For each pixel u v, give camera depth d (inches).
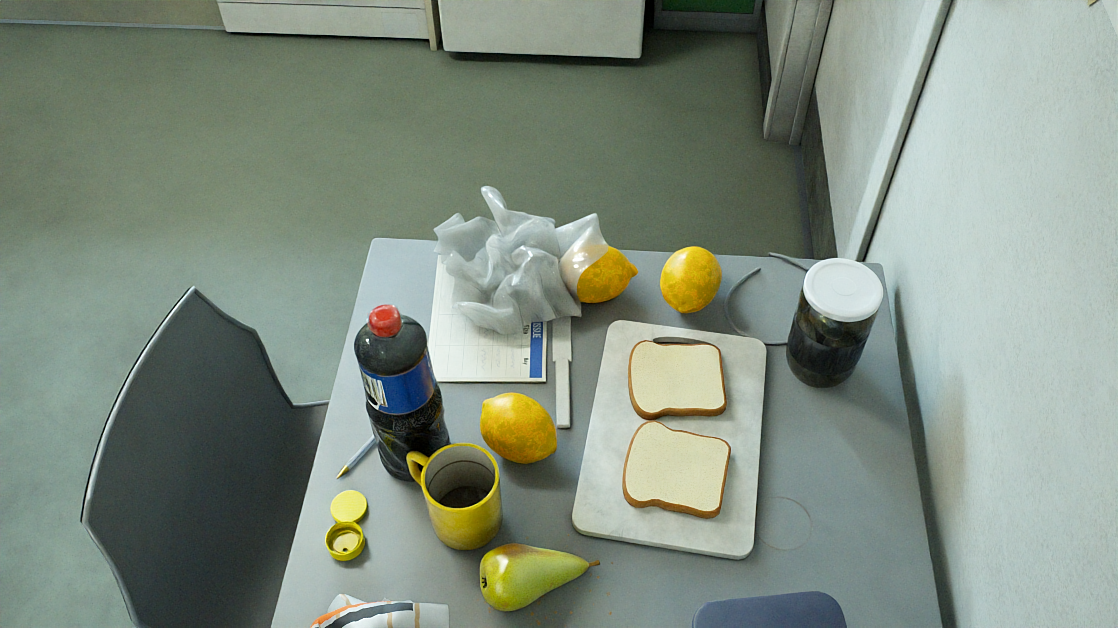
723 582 41.91
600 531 42.99
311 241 93.74
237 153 101.55
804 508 44.01
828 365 45.99
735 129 102.80
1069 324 32.58
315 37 113.62
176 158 101.21
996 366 38.60
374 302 51.72
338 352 85.56
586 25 104.82
